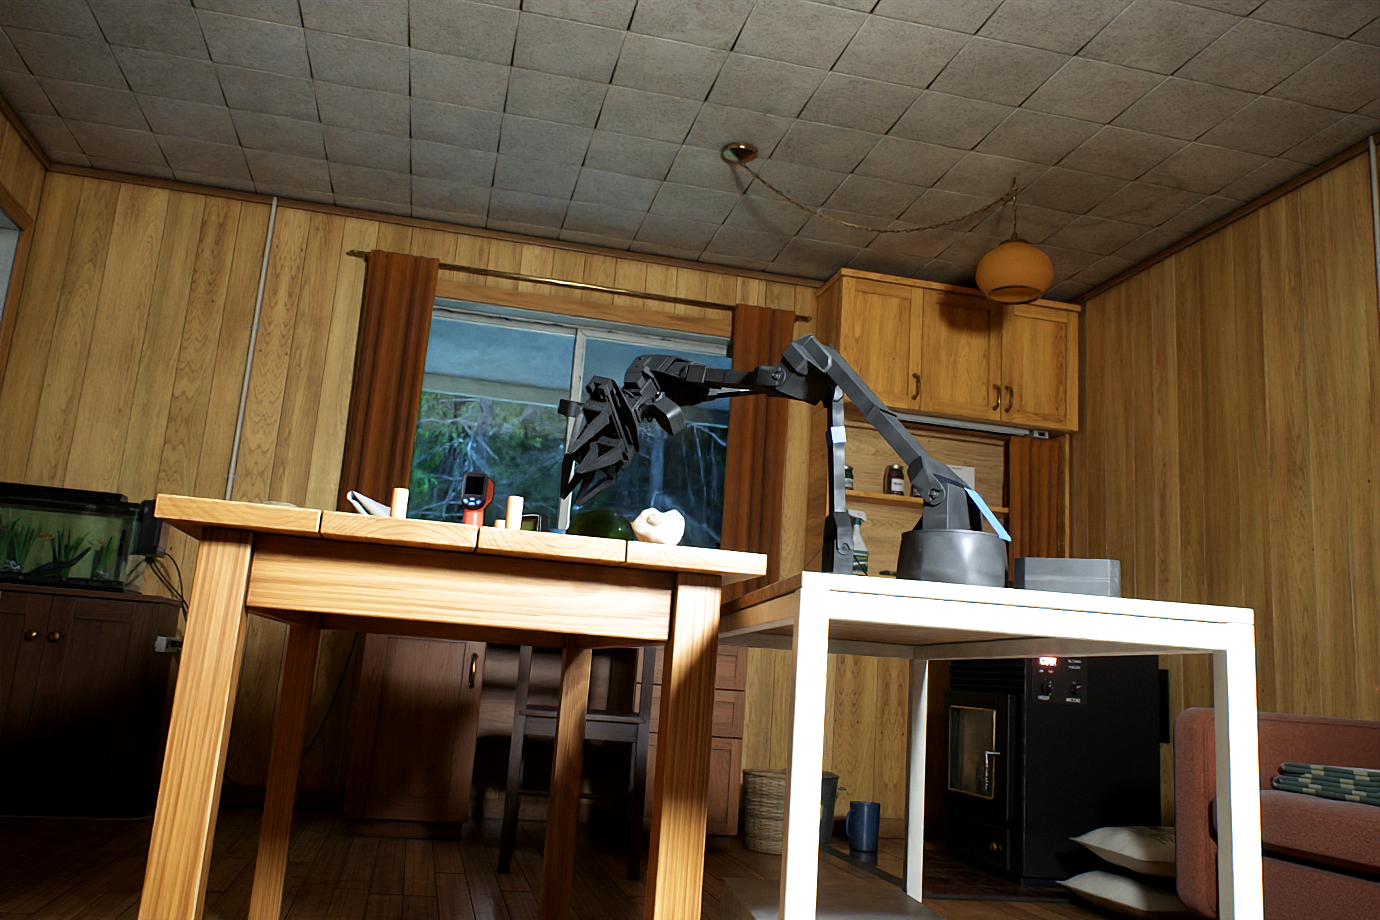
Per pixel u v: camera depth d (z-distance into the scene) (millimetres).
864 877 3554
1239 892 1078
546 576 1438
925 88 3352
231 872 2887
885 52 3177
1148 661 3787
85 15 3297
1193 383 4129
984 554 1299
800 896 1036
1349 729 2658
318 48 3380
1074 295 4936
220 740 1301
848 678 4684
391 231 4606
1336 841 2151
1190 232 4205
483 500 1902
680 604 1452
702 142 3790
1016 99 3372
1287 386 3664
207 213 4454
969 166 3816
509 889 2937
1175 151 3610
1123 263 4542
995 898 3317
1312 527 3489
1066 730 3673
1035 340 4841
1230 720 1112
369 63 3444
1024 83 3282
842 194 4106
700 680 1439
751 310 4796
